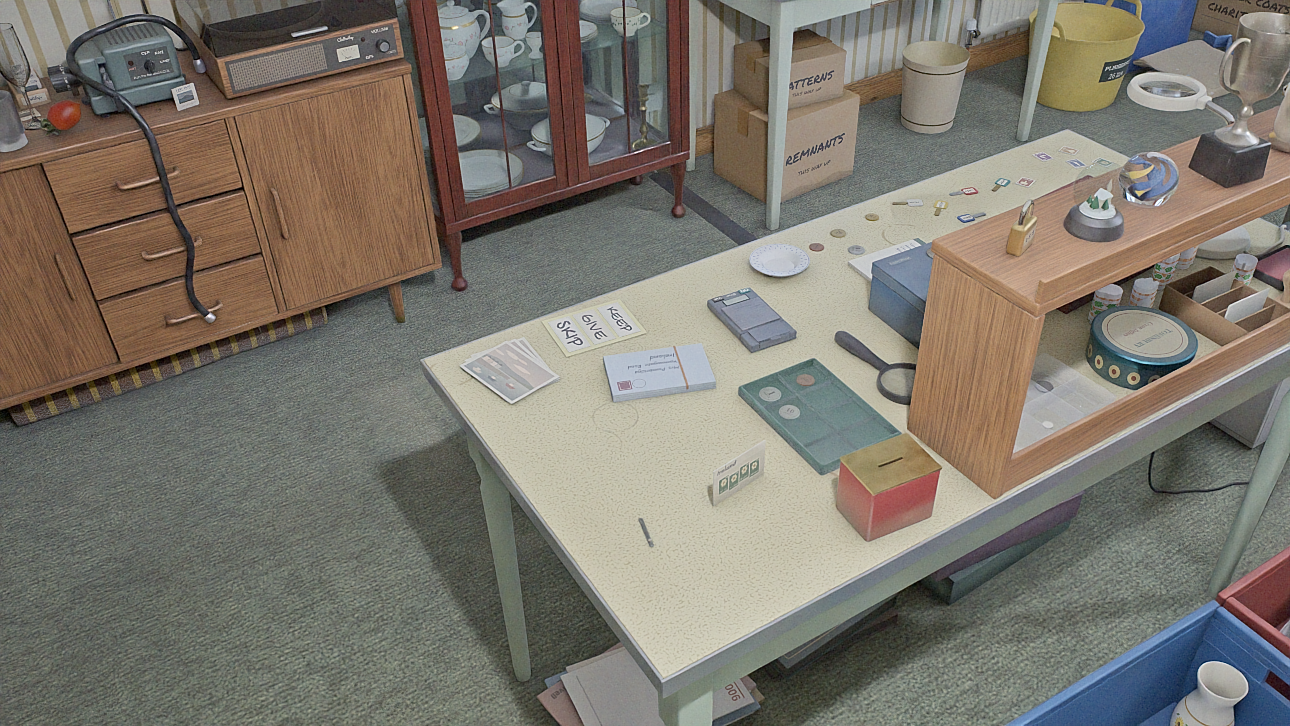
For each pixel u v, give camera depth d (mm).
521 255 3315
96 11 2607
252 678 2115
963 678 2073
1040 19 3573
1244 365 1595
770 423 1514
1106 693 1797
